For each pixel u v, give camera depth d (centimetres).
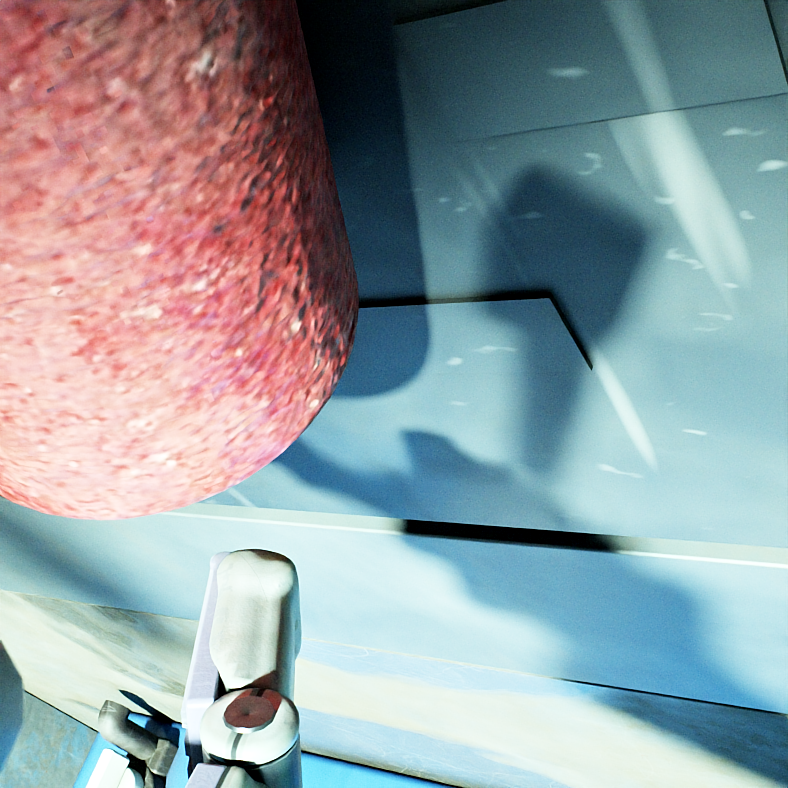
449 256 19.8
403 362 23.2
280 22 12.1
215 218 12.2
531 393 22.8
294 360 15.1
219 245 12.5
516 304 20.1
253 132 12.1
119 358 12.8
